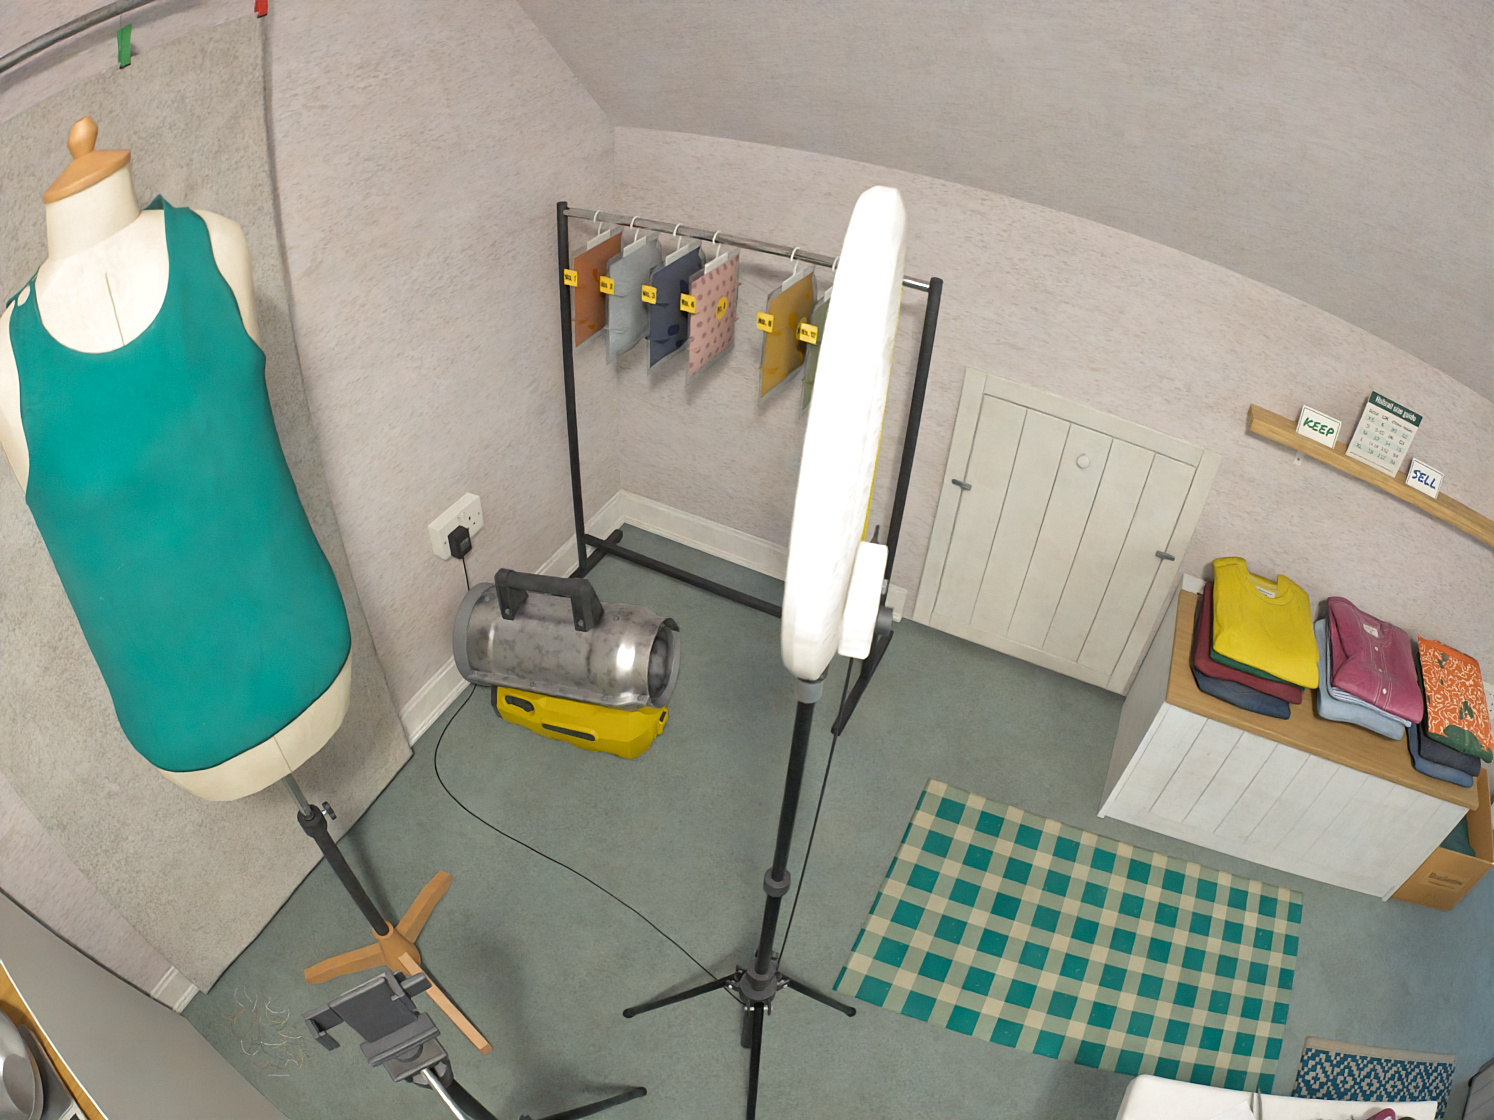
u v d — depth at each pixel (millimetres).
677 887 1740
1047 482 1956
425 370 1671
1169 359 1654
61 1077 544
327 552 1458
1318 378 1483
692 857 1801
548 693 1832
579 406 2270
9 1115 398
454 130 1470
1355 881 1610
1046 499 1982
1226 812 1697
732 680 2206
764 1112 1341
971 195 1669
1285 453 1616
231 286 670
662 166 1953
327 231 1289
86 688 968
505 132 1606
